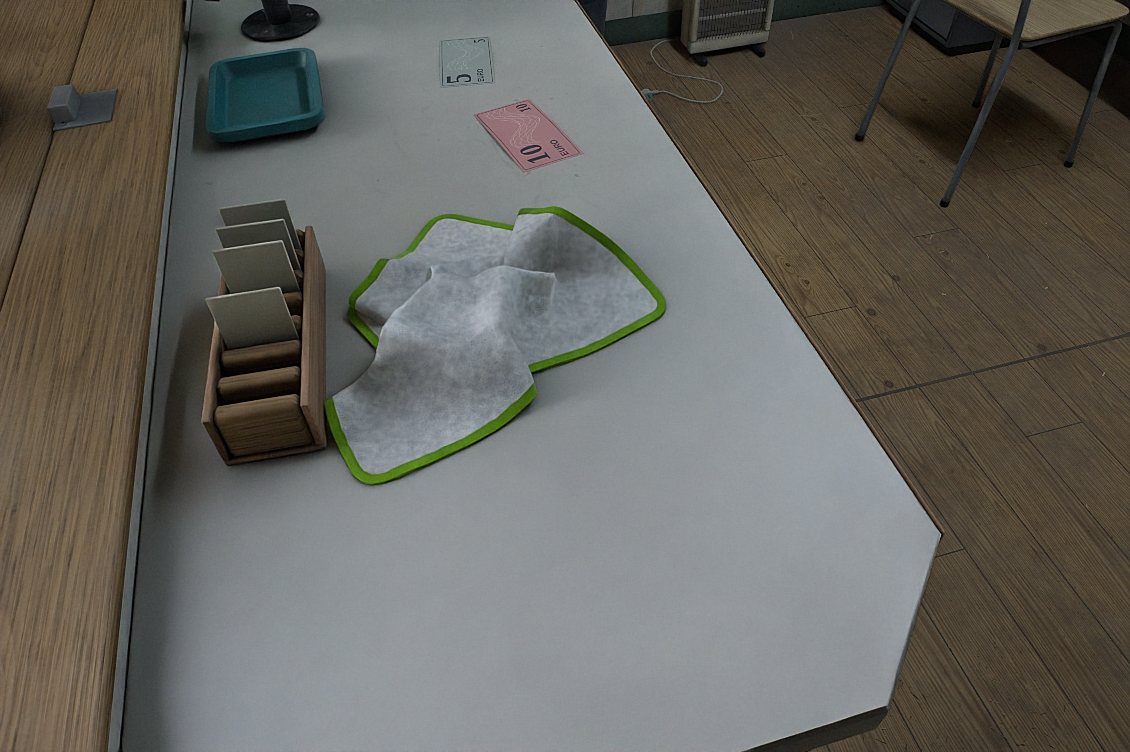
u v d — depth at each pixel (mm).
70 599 449
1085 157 2389
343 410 580
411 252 706
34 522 484
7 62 902
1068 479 1623
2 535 478
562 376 608
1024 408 1750
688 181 774
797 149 2460
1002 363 1841
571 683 451
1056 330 1907
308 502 538
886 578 488
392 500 537
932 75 2744
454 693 449
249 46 1000
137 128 793
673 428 571
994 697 1336
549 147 820
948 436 1706
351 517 529
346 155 824
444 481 547
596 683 451
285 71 945
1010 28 1976
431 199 767
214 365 558
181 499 543
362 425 576
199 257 719
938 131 2506
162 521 532
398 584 496
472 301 610
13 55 914
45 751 393
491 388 579
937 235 2160
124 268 645
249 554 513
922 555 498
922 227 2185
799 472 542
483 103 886
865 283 2039
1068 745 1281
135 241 669
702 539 510
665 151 810
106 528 480
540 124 848
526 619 478
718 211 740
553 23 1015
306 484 548
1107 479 1619
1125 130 2482
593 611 480
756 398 588
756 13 2770
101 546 471
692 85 2743
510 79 921
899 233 2171
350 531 522
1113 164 2361
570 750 427
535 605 483
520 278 629
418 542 515
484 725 437
